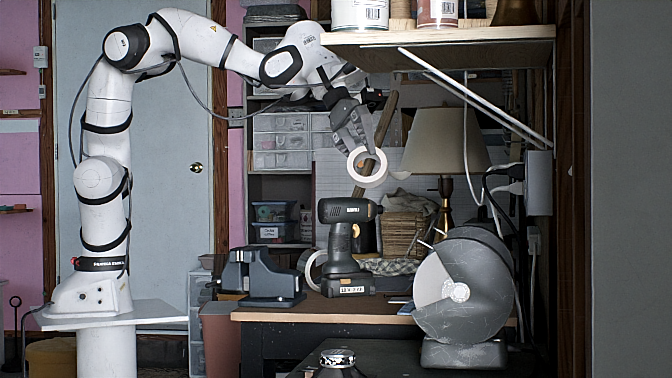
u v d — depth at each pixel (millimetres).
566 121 1423
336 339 1926
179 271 5402
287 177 5258
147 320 2245
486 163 2339
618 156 779
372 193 3314
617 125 779
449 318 1507
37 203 5556
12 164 5581
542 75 2093
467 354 1591
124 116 2336
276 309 2073
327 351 1559
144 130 5420
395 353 1777
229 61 2265
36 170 5553
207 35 2211
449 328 1507
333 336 2026
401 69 1869
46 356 3915
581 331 1031
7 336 5611
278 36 5248
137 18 5412
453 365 1594
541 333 2351
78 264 2317
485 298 1496
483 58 1689
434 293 1521
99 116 2310
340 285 2243
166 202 5406
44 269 5556
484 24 1547
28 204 5567
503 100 3243
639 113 775
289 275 2131
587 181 841
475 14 3354
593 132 782
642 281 778
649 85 773
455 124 2323
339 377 1522
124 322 2225
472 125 2345
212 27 2221
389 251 2991
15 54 5560
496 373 1599
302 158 5204
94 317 2272
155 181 5415
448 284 1514
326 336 2029
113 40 2229
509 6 1445
